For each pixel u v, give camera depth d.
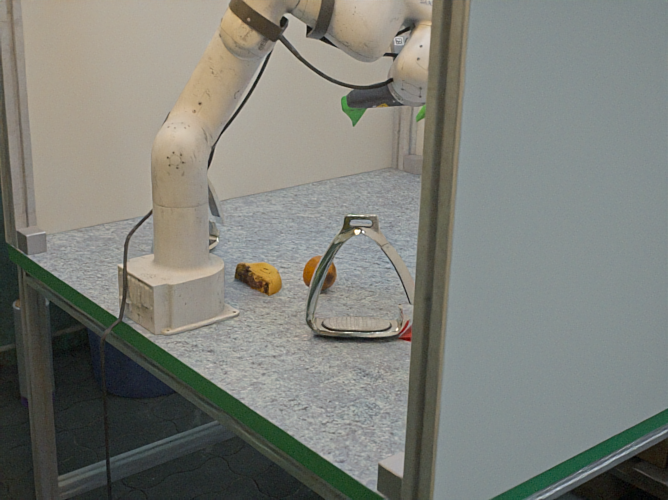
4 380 2.786
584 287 1.072
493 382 1.013
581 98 0.976
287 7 1.340
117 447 2.476
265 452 1.253
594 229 1.053
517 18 0.884
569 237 1.028
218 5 1.908
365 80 2.199
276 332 1.450
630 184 1.073
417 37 1.364
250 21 1.327
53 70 1.733
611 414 1.184
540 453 1.108
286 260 1.728
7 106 1.657
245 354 1.379
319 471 1.150
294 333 1.449
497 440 1.047
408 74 1.360
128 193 1.896
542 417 1.090
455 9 0.854
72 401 2.686
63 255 1.718
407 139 2.277
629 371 1.183
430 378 0.971
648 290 1.159
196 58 1.909
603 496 2.294
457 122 0.878
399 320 1.438
